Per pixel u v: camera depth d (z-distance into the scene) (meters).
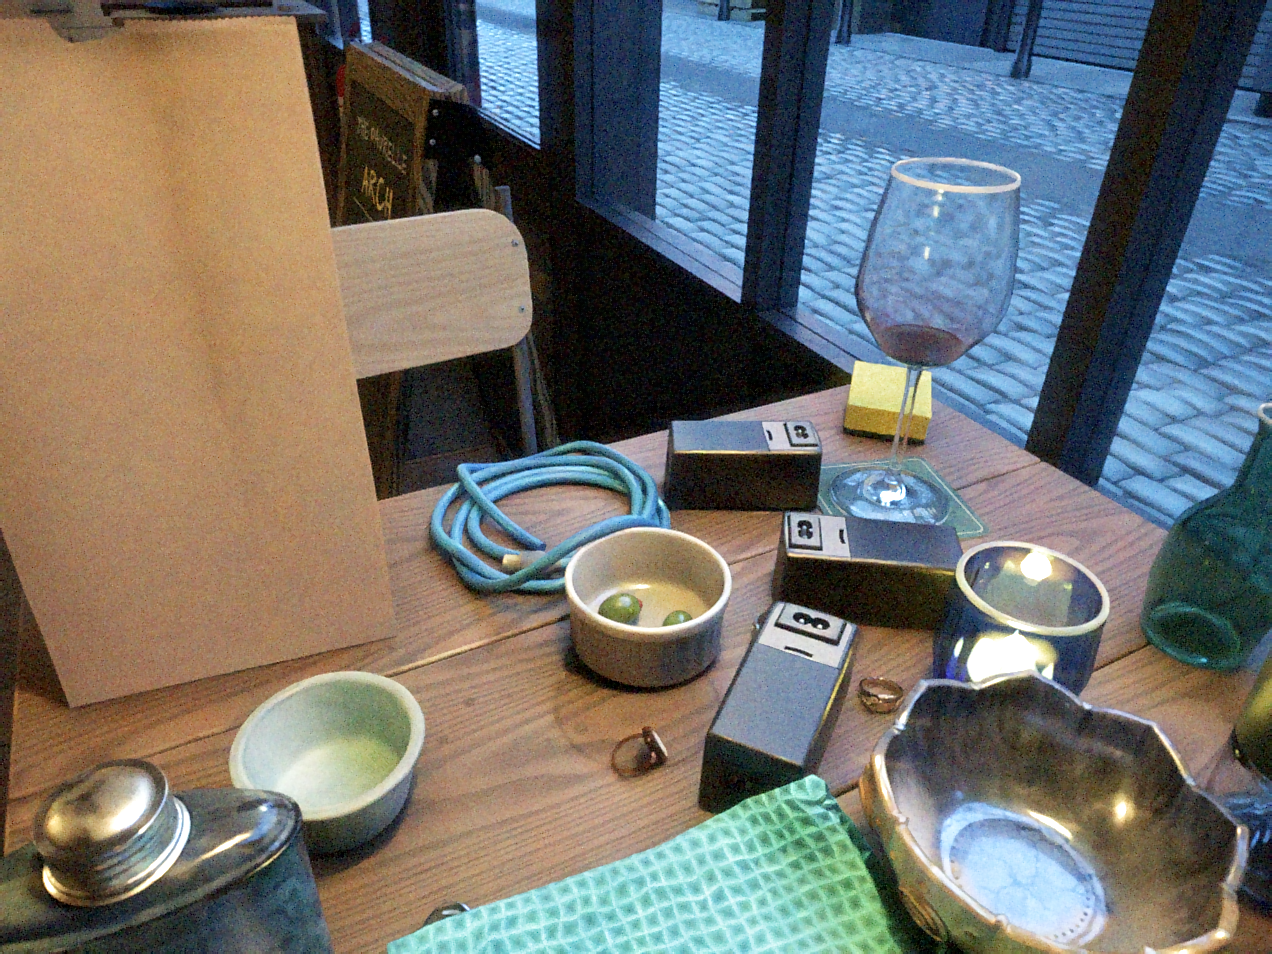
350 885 0.340
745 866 0.333
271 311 0.380
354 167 1.470
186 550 0.407
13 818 0.362
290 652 0.440
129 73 0.341
